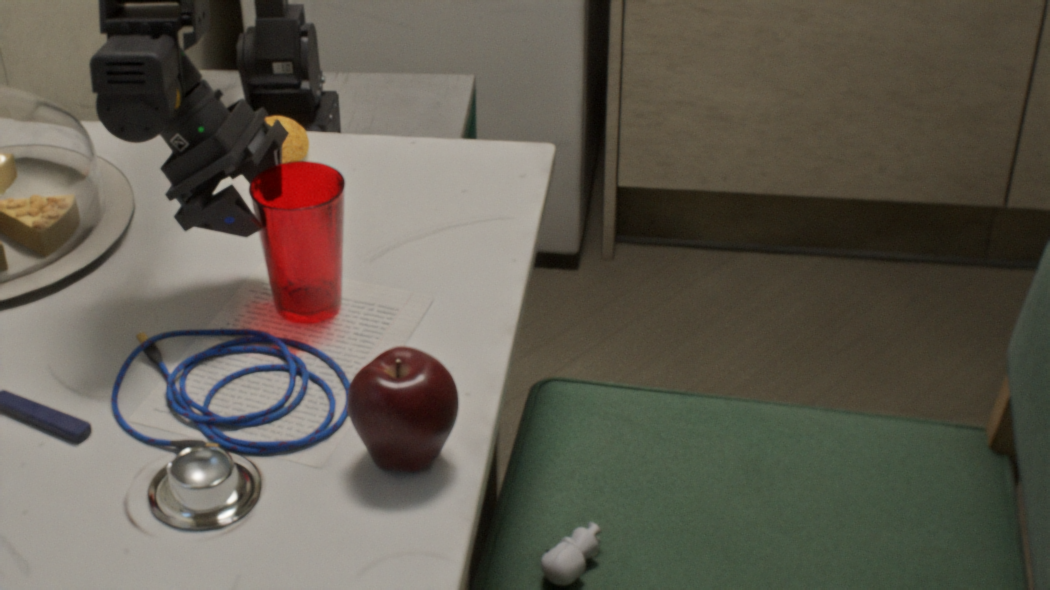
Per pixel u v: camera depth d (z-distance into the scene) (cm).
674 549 136.9
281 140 126.7
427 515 107.4
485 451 112.7
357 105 192.7
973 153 234.6
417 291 130.9
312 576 103.3
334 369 122.1
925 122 233.7
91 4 220.1
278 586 102.7
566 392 156.9
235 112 123.0
